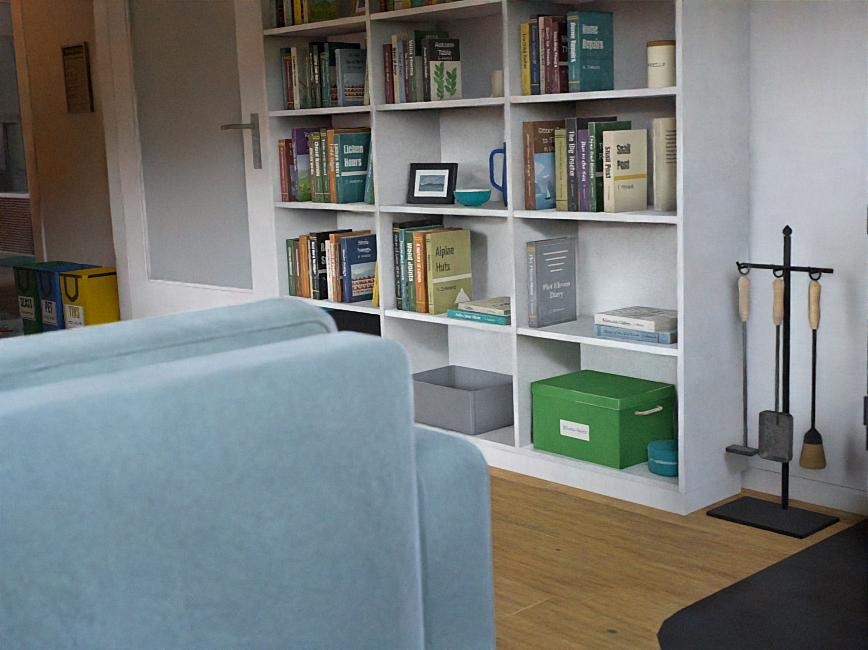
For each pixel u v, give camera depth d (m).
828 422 3.128
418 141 3.958
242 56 4.414
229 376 1.389
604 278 3.582
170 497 1.328
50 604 1.245
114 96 5.040
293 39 4.294
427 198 3.847
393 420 1.545
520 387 3.526
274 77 4.255
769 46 3.099
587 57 3.226
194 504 1.351
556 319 3.516
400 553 1.578
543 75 3.313
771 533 2.973
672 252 3.384
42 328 6.046
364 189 4.100
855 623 2.427
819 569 2.718
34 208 6.484
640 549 2.899
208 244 4.765
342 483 1.494
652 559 2.831
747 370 3.261
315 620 1.489
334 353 1.492
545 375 3.595
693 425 3.116
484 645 1.692
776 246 3.167
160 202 4.953
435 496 1.608
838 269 3.045
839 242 3.032
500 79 3.516
